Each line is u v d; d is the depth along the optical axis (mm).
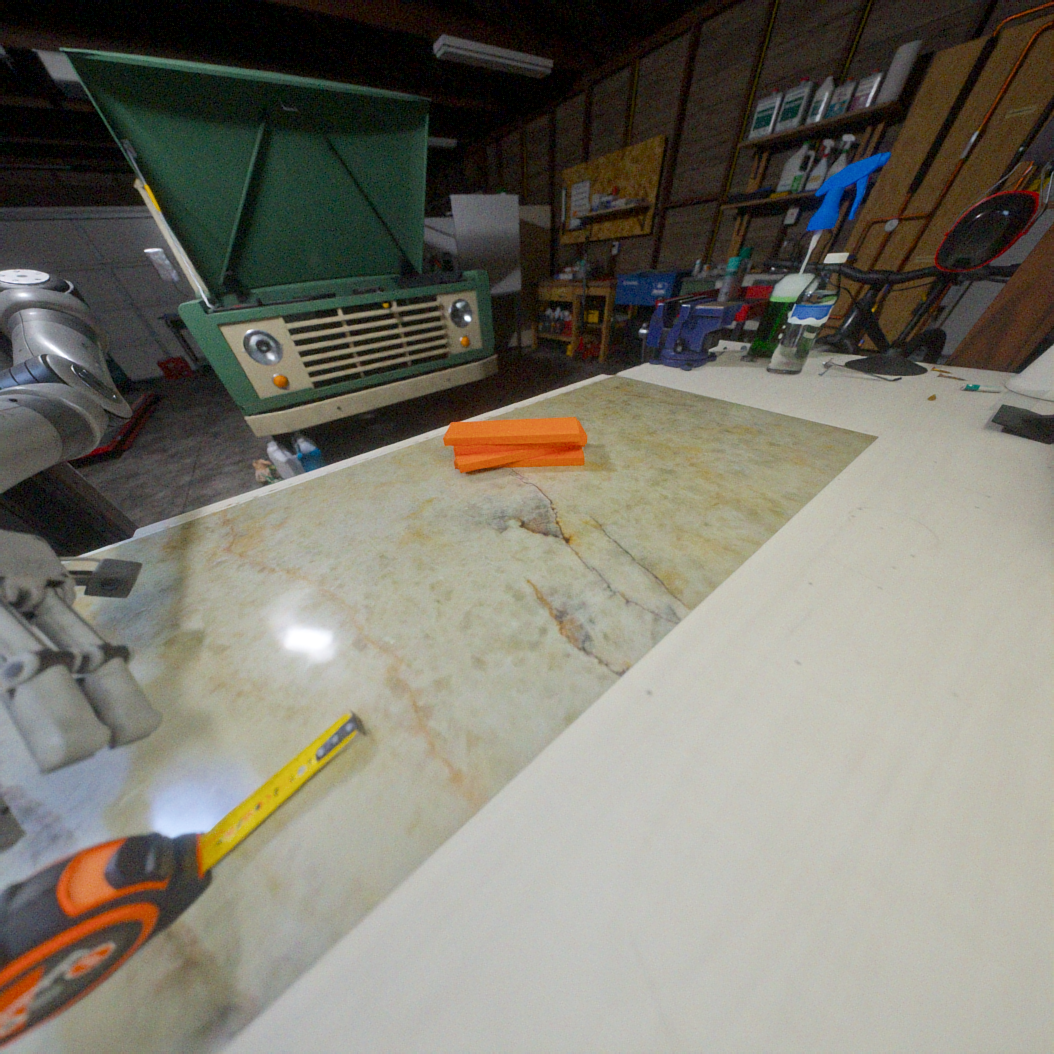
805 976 129
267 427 1869
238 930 149
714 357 780
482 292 2243
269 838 173
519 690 222
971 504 331
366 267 2554
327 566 333
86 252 4479
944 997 123
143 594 322
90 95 1322
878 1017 121
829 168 2389
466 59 2764
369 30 3522
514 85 3934
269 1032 129
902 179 2107
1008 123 1774
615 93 3283
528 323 4862
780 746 188
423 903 152
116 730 165
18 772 207
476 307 2278
